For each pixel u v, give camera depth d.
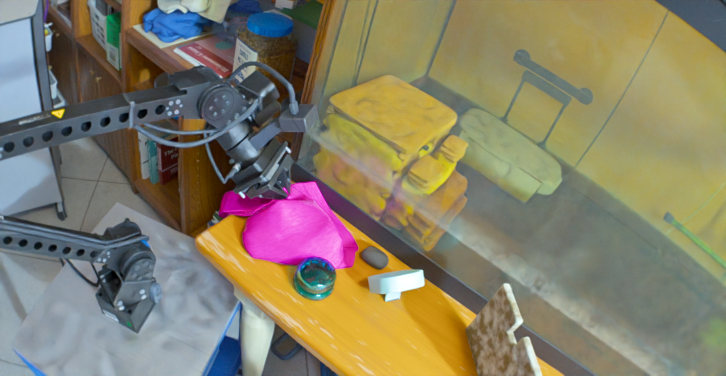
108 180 1.665
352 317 0.671
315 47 0.774
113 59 1.380
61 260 0.765
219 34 1.278
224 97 0.572
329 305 0.676
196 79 0.552
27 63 0.992
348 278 0.726
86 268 0.754
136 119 0.497
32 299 1.157
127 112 0.479
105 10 1.391
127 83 1.317
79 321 0.667
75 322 0.662
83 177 1.630
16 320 1.073
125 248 0.616
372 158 0.746
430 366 0.637
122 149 1.568
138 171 1.609
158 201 1.574
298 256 0.693
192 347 0.719
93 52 1.435
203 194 1.453
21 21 0.893
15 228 0.409
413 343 0.662
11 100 1.023
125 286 0.631
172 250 0.860
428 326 0.693
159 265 0.823
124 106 0.471
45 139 0.413
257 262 0.698
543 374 0.668
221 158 1.428
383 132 0.714
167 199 1.595
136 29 1.184
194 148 1.280
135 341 0.686
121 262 0.619
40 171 1.260
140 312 0.695
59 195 1.380
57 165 1.408
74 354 0.616
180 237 0.891
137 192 1.661
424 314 0.710
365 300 0.701
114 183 1.665
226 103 0.583
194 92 0.547
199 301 0.795
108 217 0.864
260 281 0.673
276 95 0.658
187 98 0.544
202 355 0.714
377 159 0.740
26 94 1.053
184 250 0.870
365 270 0.748
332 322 0.654
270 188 0.687
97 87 1.508
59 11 1.593
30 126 0.378
